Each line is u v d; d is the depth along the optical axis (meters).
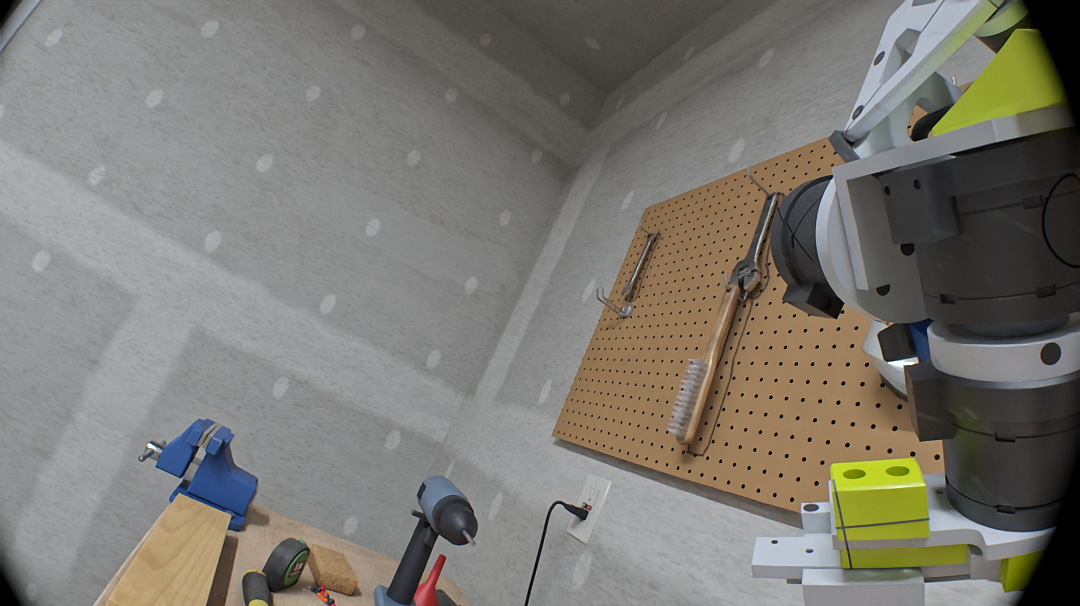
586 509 0.926
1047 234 0.116
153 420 1.422
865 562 0.169
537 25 2.023
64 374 1.331
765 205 0.865
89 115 1.411
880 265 0.181
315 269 1.660
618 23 1.844
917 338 0.201
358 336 1.696
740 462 0.668
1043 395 0.120
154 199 1.477
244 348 1.550
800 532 0.567
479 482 1.365
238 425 1.520
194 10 1.563
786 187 0.866
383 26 1.832
